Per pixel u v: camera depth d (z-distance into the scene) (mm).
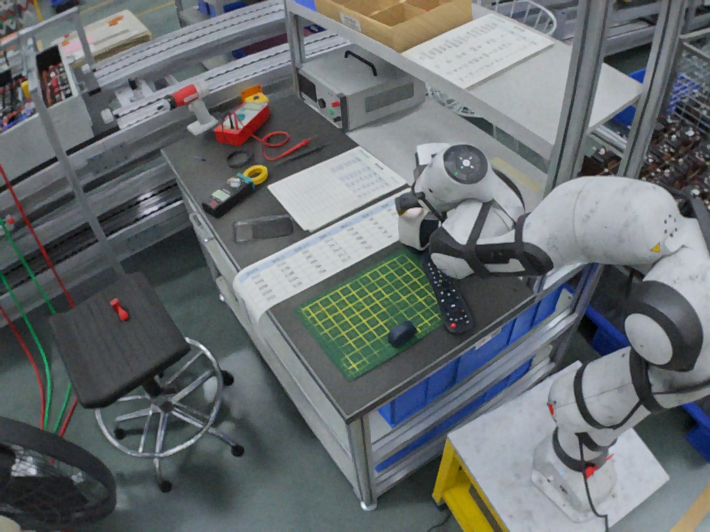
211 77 1938
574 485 927
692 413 1491
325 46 2061
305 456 1655
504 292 1118
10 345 1987
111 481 686
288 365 1407
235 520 1507
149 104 1850
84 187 2352
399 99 1570
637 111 972
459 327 1043
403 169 1413
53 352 1959
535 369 1680
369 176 1389
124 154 1758
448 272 831
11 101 1749
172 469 1626
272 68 1912
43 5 6047
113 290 1404
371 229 1264
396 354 1030
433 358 1020
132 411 1776
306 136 1544
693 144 1842
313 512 1524
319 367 1019
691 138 1933
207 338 1987
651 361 503
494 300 1105
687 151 1821
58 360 1932
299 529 1487
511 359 1407
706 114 2083
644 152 1037
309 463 1638
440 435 1542
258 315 1126
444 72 1054
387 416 1272
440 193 830
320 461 1641
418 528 1473
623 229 526
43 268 1876
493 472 1041
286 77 1968
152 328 1309
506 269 717
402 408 1232
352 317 1092
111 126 1687
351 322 1084
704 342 473
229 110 1925
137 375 1217
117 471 1614
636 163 1045
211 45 2253
